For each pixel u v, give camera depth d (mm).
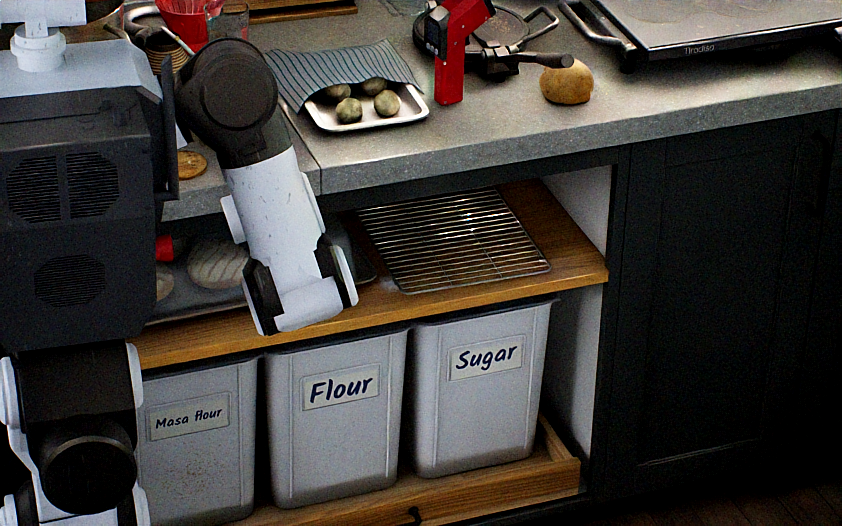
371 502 3603
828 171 3567
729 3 3572
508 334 3625
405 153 3218
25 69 2413
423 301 3417
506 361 3654
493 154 3273
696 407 3747
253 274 2512
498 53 3391
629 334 3592
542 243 3575
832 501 3957
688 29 3484
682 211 3502
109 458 2452
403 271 3464
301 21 3600
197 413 3477
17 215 2289
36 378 2474
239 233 2789
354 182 3208
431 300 3419
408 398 3696
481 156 3267
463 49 3315
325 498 3683
